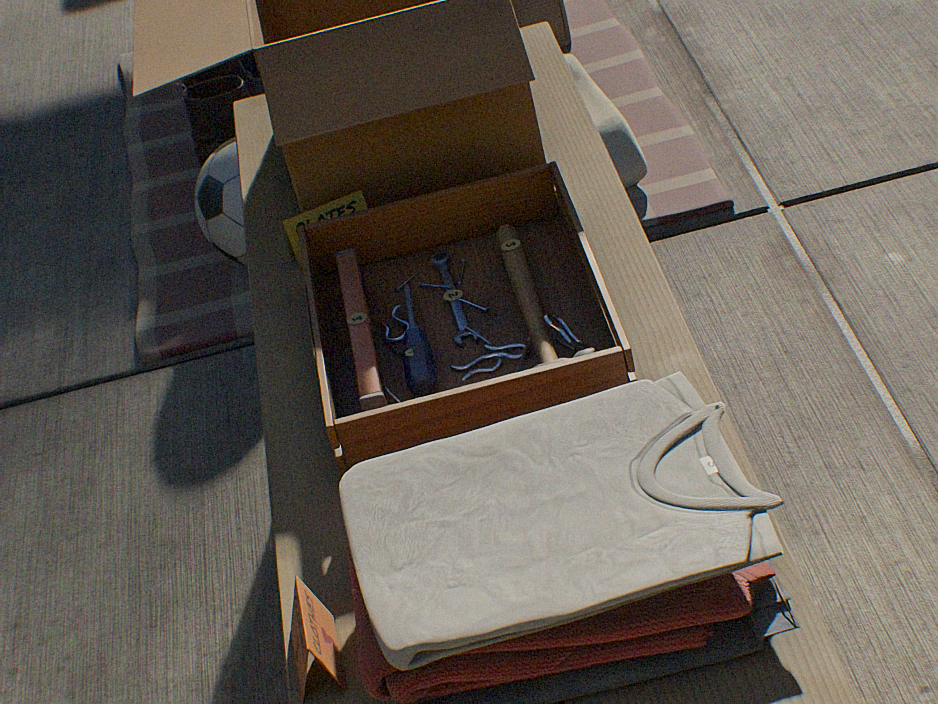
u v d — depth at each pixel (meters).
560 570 1.534
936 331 2.591
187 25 2.284
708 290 2.788
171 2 2.362
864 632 2.155
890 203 2.878
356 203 2.221
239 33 2.209
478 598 1.523
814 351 2.611
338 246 2.150
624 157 3.030
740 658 1.554
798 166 3.023
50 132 3.715
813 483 2.385
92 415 2.856
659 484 1.607
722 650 1.548
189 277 3.116
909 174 2.944
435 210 2.143
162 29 2.301
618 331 1.837
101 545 2.586
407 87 2.094
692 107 3.256
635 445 1.652
